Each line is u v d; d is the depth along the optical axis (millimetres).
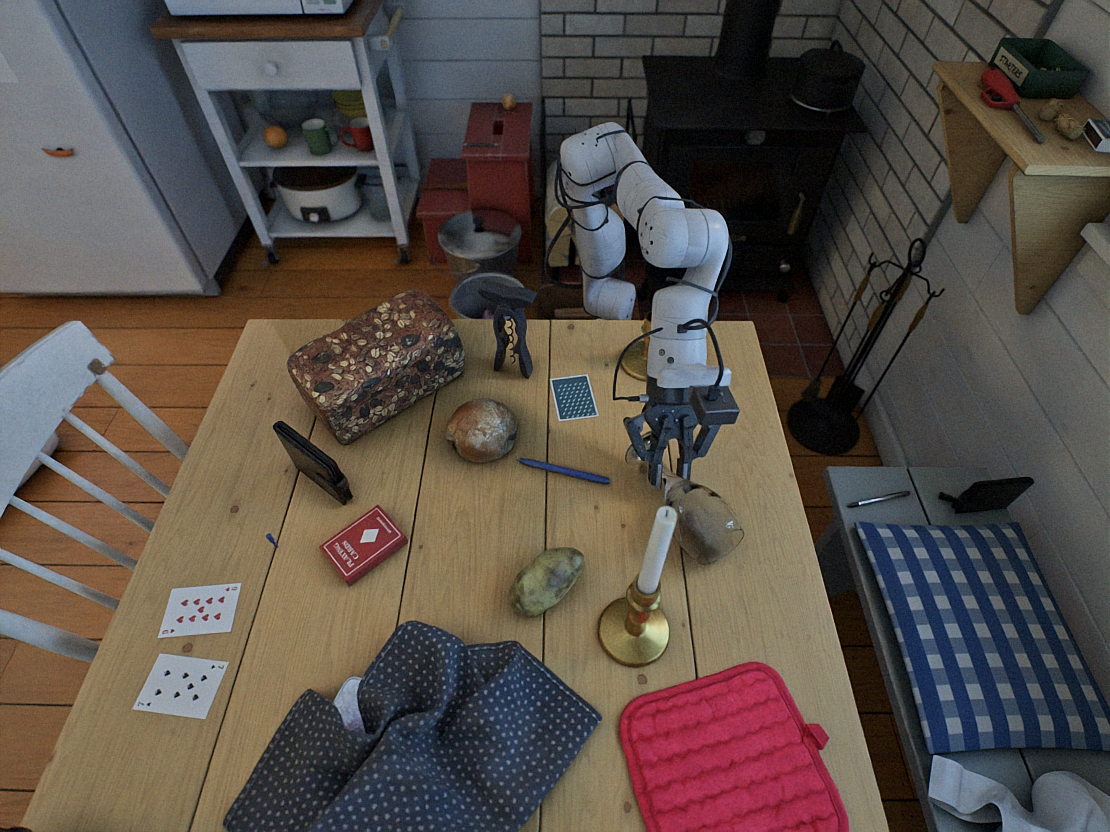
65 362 865
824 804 629
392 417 953
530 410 962
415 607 767
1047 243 1119
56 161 1757
